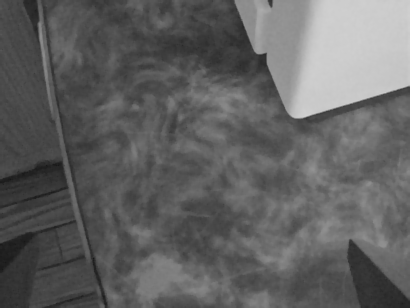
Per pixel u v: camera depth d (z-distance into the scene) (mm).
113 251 278
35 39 821
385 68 323
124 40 346
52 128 1040
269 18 321
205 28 365
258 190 318
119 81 330
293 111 324
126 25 352
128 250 281
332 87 314
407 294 103
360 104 352
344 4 250
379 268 117
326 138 345
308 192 324
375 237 320
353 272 134
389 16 276
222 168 319
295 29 271
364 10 262
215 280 285
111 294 266
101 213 287
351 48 287
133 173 304
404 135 359
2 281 88
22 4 748
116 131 313
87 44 337
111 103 322
